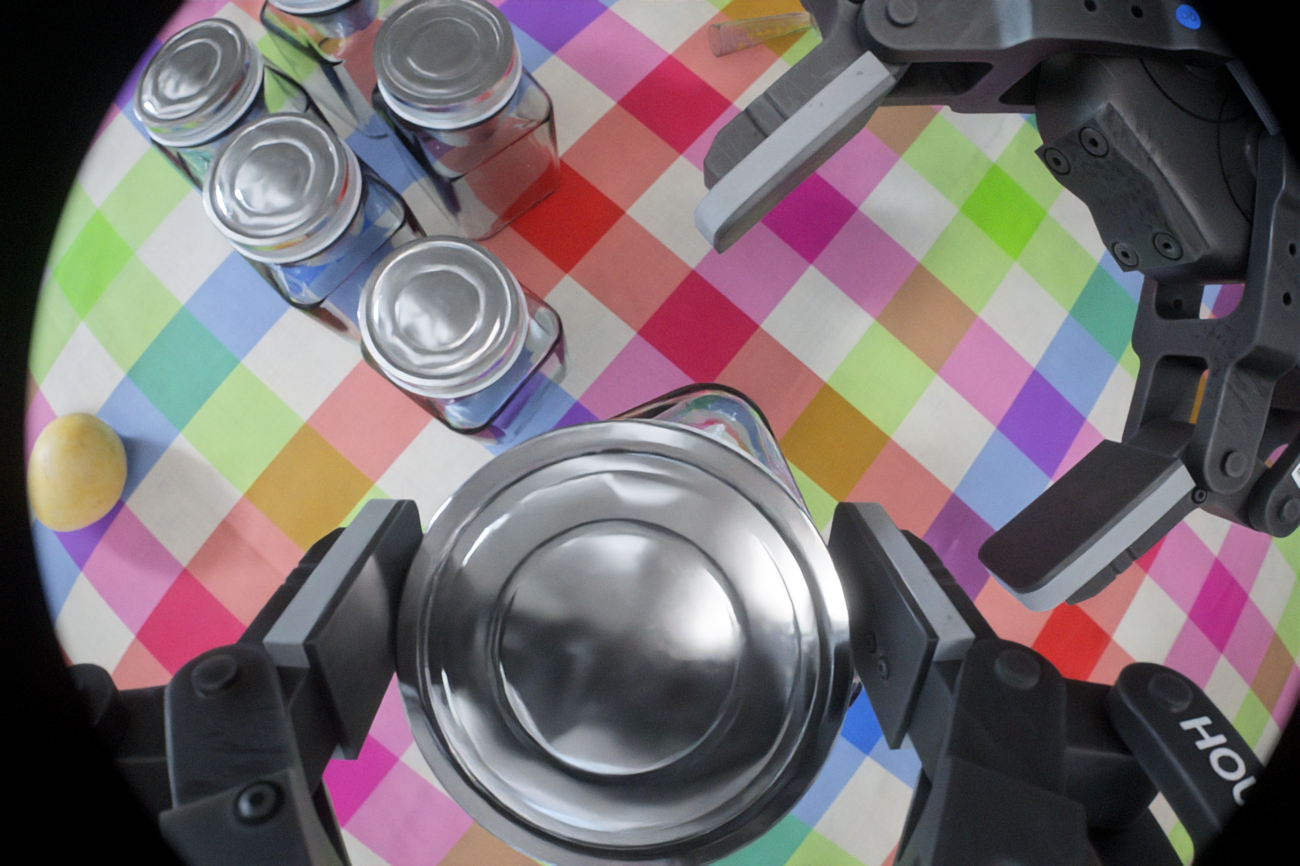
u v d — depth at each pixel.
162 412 0.350
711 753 0.084
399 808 0.346
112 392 0.345
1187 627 0.446
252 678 0.057
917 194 0.450
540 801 0.084
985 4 0.083
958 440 0.431
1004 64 0.089
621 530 0.088
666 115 0.425
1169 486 0.094
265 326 0.367
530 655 0.086
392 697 0.354
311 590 0.072
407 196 0.390
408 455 0.372
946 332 0.439
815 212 0.434
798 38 0.451
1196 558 0.454
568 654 0.086
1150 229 0.094
